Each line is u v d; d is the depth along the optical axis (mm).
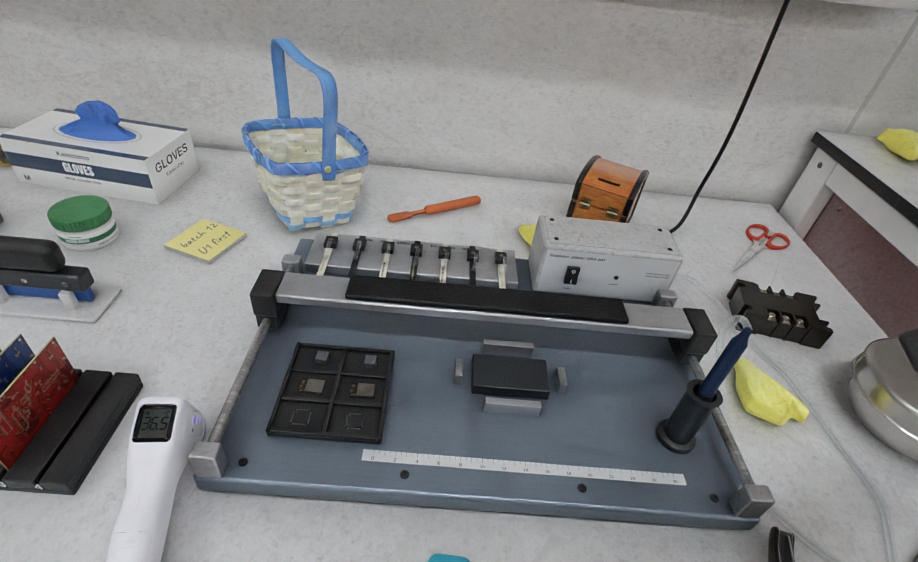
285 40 709
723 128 882
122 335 571
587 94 851
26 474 421
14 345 455
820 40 786
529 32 792
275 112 888
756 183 949
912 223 683
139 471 382
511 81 841
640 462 477
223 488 434
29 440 444
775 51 799
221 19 793
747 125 877
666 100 854
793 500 492
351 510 444
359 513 443
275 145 801
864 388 550
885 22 768
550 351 577
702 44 795
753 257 820
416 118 887
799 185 908
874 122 867
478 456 465
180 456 409
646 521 450
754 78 724
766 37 786
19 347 461
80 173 759
